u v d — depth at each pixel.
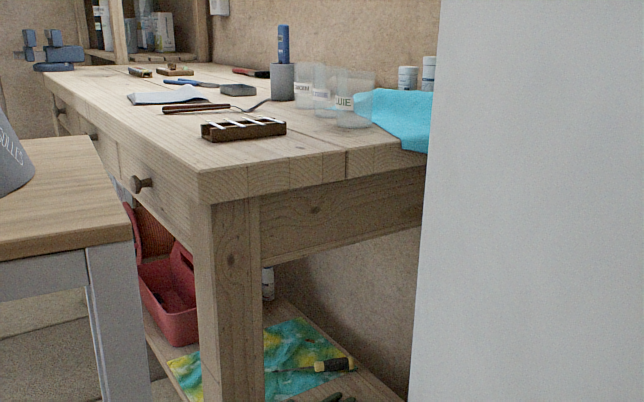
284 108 1.025
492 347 0.347
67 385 1.577
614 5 0.241
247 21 1.828
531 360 0.318
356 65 1.359
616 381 0.276
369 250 1.470
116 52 1.940
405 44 1.208
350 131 0.817
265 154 0.673
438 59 0.411
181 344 1.450
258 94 1.213
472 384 0.371
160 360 1.414
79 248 0.416
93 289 0.426
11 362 1.682
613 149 0.252
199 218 0.694
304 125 0.861
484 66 0.326
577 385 0.294
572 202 0.276
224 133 0.736
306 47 1.552
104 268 0.425
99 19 2.377
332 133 0.802
